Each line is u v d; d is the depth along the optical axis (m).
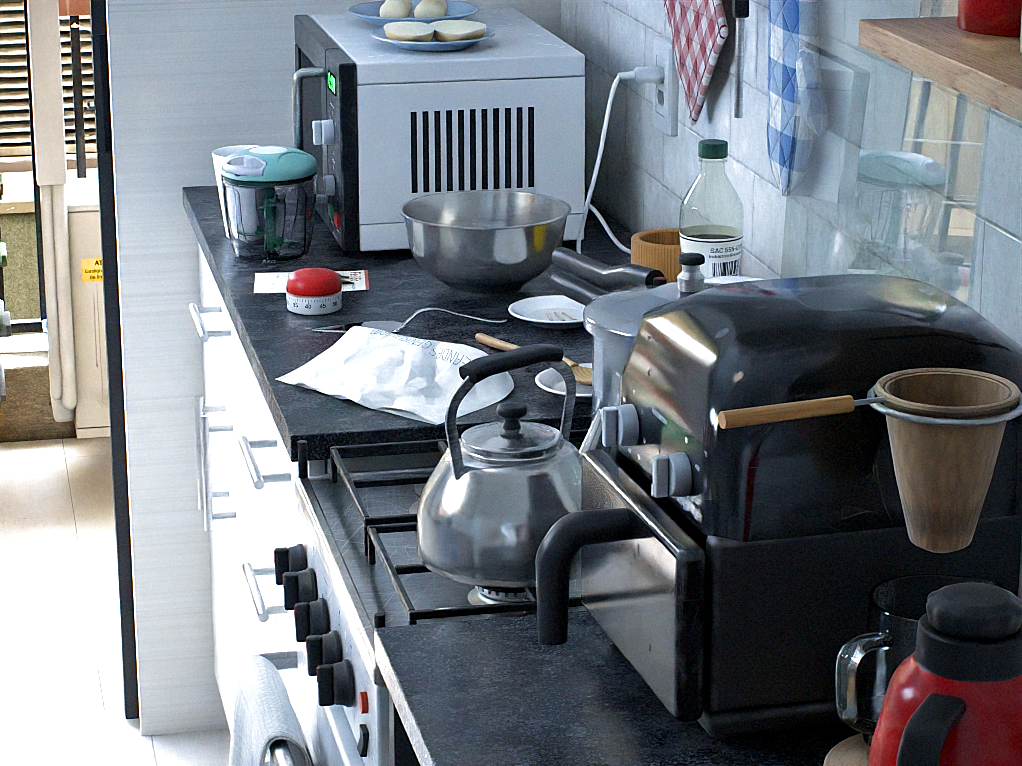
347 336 2.967
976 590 1.523
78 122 5.588
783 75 2.790
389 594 2.397
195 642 4.117
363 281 3.342
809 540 1.927
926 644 1.512
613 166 3.694
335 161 3.460
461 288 3.262
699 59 3.129
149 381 3.982
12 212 9.213
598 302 2.628
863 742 1.942
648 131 3.492
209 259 3.528
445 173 3.446
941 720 1.463
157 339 3.967
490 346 3.047
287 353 3.021
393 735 2.196
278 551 2.677
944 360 1.935
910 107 2.517
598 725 2.003
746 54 3.034
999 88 1.786
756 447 1.897
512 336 3.089
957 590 1.524
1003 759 1.491
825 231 2.792
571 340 3.072
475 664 2.121
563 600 2.021
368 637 2.286
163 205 3.911
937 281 2.475
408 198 3.445
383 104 3.402
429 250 3.226
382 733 2.253
